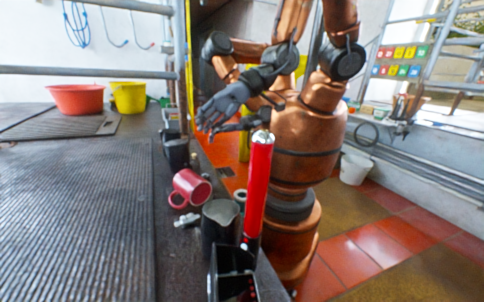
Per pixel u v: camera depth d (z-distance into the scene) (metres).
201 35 7.467
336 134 0.738
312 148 0.720
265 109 0.733
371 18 3.635
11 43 1.477
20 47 1.503
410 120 1.779
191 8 5.657
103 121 1.259
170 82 1.485
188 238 0.478
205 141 3.109
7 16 1.419
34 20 1.477
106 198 0.568
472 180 1.516
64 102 1.336
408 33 3.006
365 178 2.322
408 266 1.280
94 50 1.676
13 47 1.489
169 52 1.122
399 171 2.029
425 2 2.895
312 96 0.659
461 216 1.634
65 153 0.811
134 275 0.371
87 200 0.556
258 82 0.412
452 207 1.680
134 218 0.504
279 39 0.409
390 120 1.861
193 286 0.376
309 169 0.759
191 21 7.446
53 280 0.354
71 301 0.326
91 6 1.565
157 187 0.662
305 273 0.960
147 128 1.224
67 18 1.504
